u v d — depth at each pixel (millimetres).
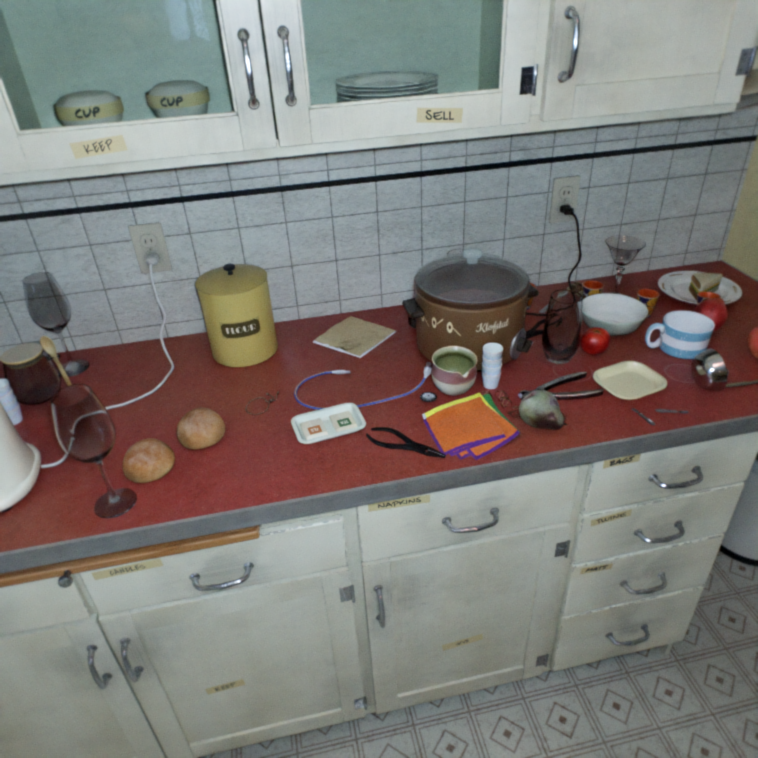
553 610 1416
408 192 1438
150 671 1229
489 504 1169
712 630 1786
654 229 1635
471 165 1434
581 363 1333
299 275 1494
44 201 1284
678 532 1351
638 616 1510
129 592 1095
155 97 1087
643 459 1192
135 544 1003
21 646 1113
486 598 1348
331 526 1112
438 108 1046
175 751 1406
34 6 1104
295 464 1104
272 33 935
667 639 1605
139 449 1075
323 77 1266
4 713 1217
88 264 1373
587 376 1292
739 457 1251
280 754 1557
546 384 1249
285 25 933
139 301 1445
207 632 1213
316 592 1204
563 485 1184
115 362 1422
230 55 940
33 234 1314
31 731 1267
